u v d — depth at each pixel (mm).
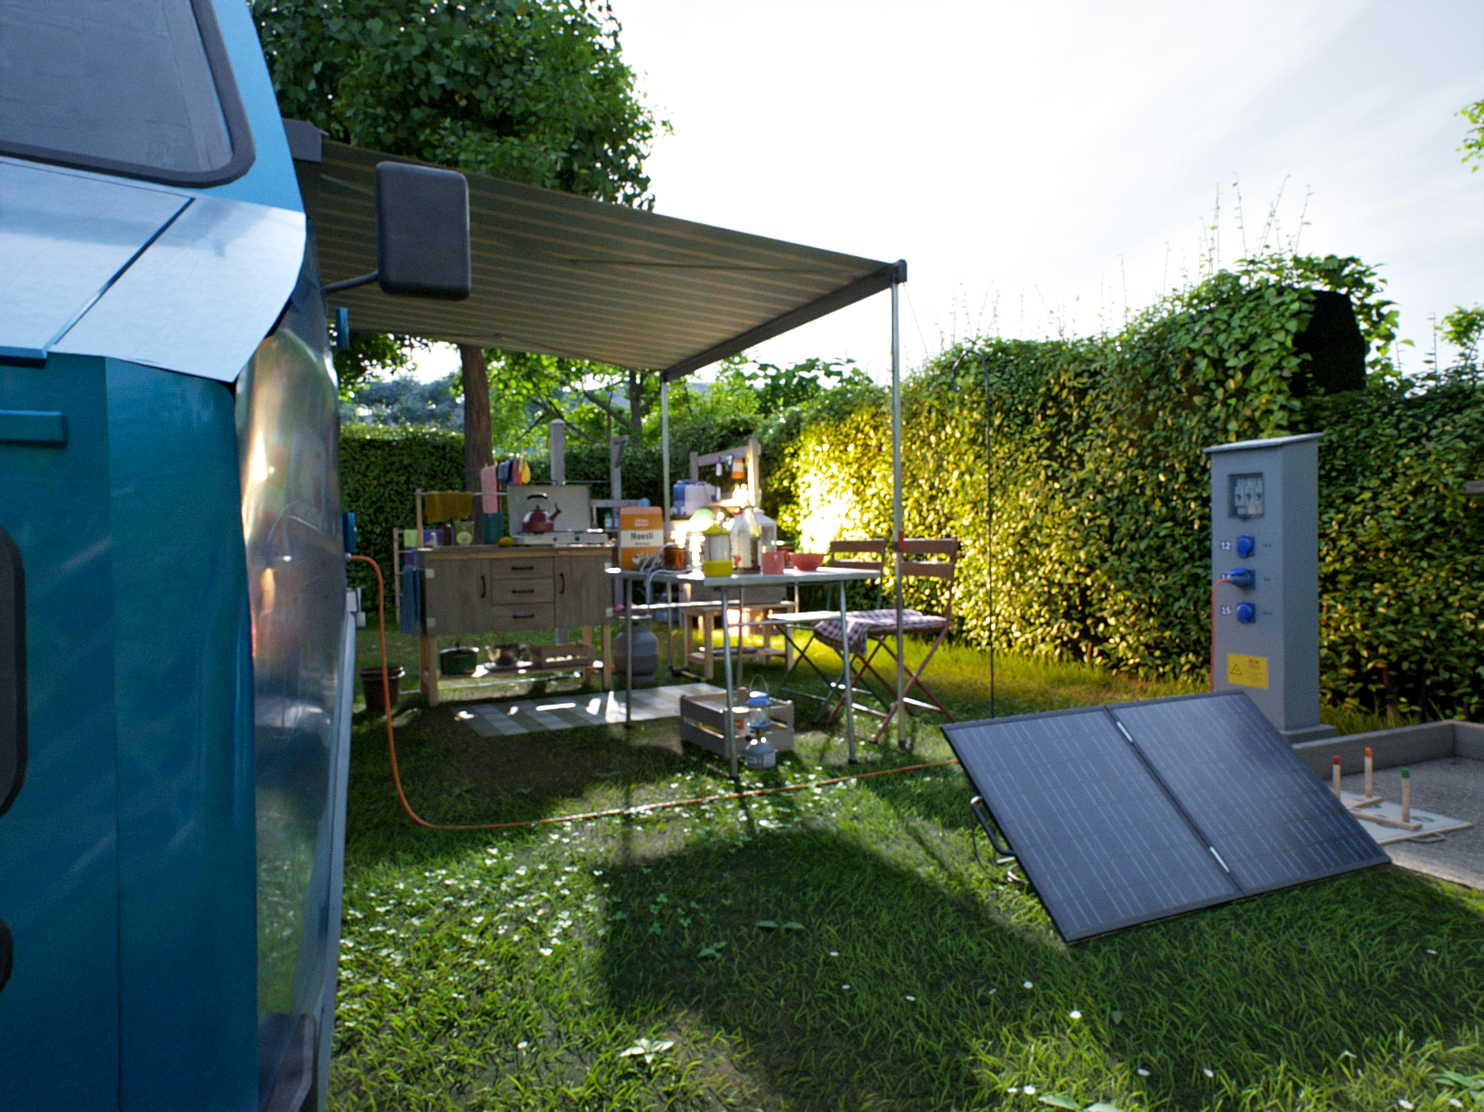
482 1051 1587
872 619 4071
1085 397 5635
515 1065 1543
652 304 4388
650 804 2999
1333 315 4721
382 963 1925
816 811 2861
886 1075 1488
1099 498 5216
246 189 1209
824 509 7824
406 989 1774
